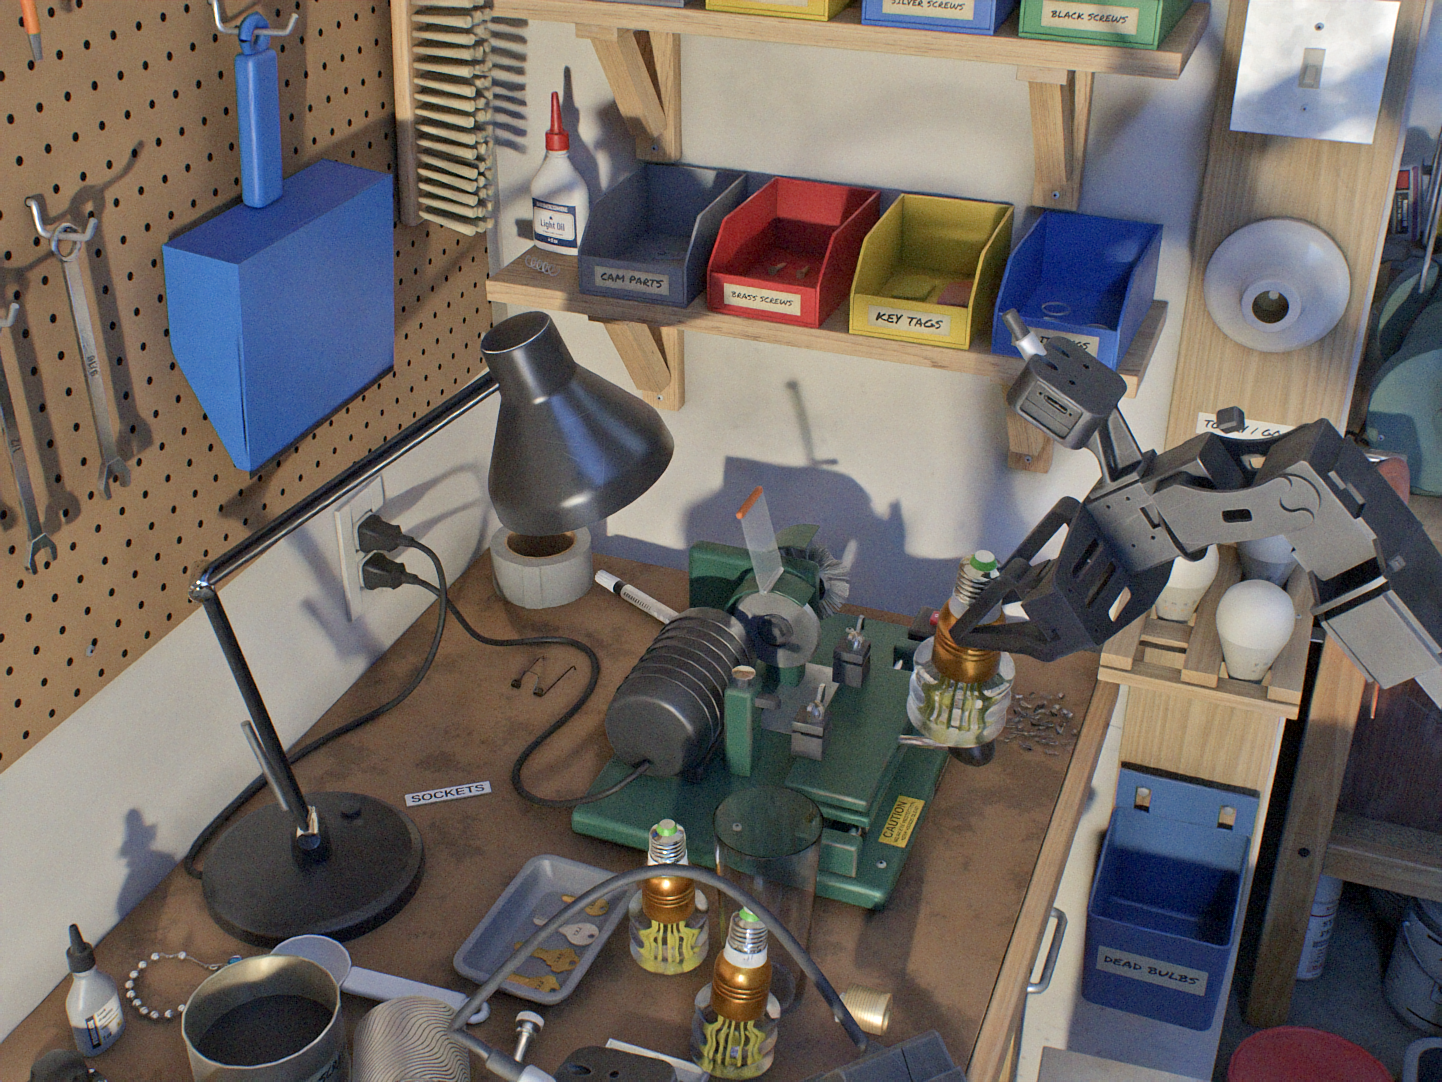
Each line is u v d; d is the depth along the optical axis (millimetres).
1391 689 2157
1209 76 1359
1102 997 1644
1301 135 1284
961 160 1466
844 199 1511
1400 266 2614
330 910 1270
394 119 1407
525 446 1143
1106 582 886
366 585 1528
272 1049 1131
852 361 1597
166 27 1123
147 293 1154
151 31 1110
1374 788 2233
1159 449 1527
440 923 1284
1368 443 2074
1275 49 1262
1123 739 1666
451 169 1403
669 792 1370
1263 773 1626
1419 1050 1970
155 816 1308
